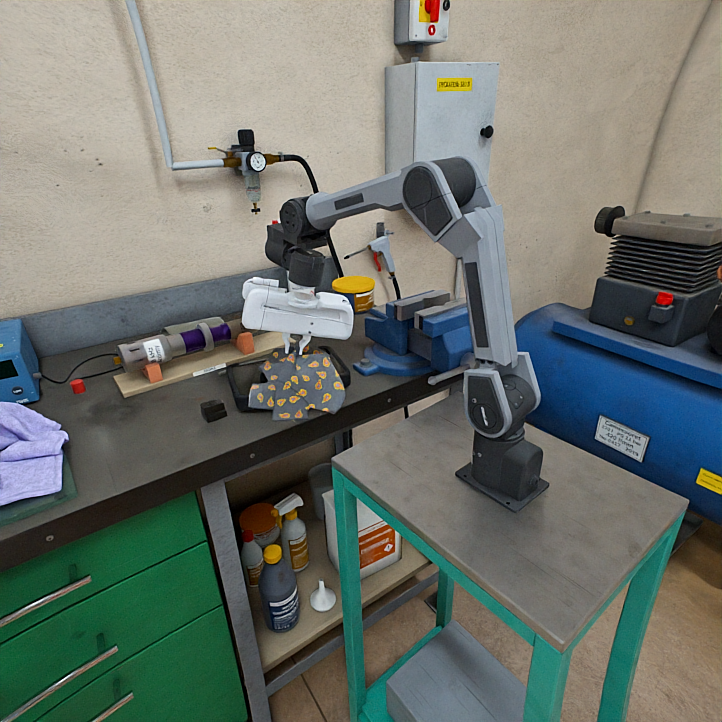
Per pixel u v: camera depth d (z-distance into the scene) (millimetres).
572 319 1700
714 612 1448
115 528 741
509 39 1540
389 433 782
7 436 776
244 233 1284
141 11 1009
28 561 687
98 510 680
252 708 1101
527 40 1581
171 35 1045
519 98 1653
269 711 1142
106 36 992
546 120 1764
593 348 1638
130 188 1099
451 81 1306
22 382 894
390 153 1415
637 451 1493
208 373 1009
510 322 585
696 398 1387
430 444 753
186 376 987
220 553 877
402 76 1290
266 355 1077
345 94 1302
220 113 1147
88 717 851
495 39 1510
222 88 1130
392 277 1568
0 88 944
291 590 1163
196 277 1256
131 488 698
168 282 1221
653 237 1442
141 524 764
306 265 798
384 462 717
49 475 705
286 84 1207
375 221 1506
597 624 1399
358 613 888
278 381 868
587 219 2134
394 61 1347
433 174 536
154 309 1203
